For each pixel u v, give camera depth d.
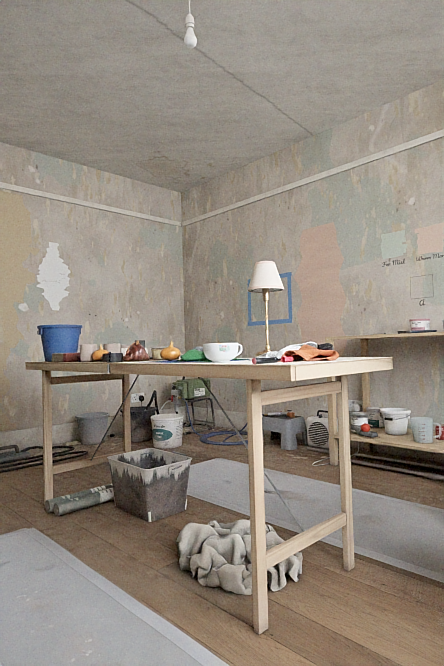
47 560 1.675
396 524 1.918
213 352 1.394
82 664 1.115
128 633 1.232
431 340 2.949
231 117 3.305
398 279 3.112
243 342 4.188
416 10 2.291
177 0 2.180
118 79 2.802
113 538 1.864
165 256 4.689
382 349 3.195
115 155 3.893
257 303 4.062
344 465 1.552
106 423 3.817
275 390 1.310
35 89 2.883
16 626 1.274
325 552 1.685
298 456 3.153
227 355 1.397
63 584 1.501
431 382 2.948
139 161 4.031
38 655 1.153
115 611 1.336
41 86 2.853
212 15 2.285
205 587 1.464
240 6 2.230
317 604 1.348
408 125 3.064
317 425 3.283
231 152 3.899
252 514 1.232
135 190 4.464
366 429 2.774
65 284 3.912
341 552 1.681
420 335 2.488
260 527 1.236
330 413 2.902
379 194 3.215
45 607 1.367
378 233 3.219
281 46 2.537
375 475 2.647
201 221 4.627
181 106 3.135
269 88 2.947
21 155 3.698
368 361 1.376
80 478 2.759
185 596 1.413
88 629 1.253
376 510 2.085
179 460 2.240
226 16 2.295
